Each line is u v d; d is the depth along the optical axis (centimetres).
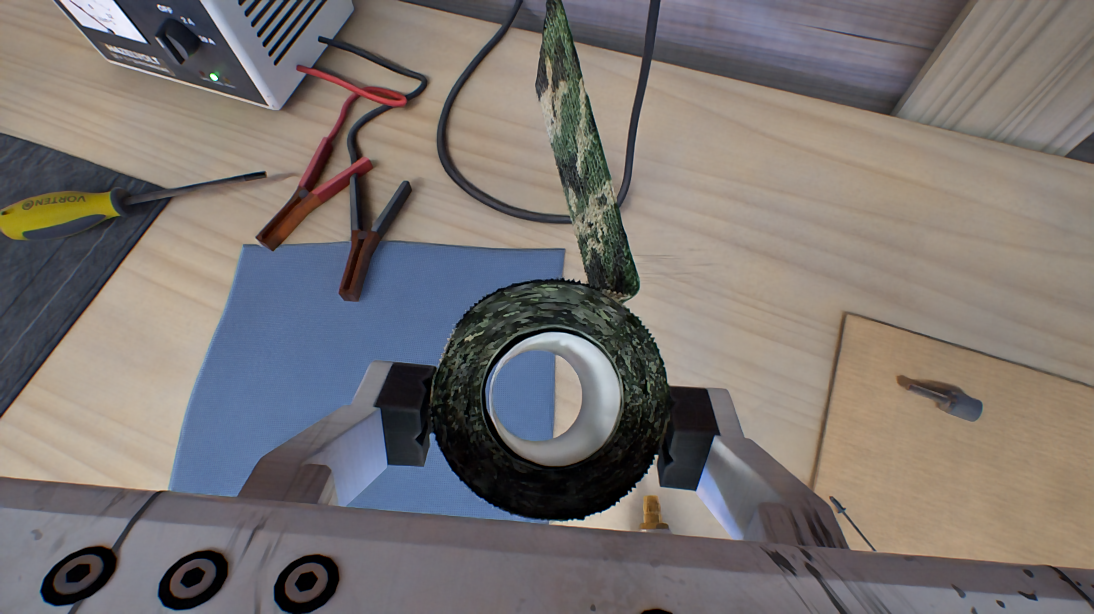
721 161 49.3
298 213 48.1
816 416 39.7
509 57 55.9
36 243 49.1
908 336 41.3
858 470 37.6
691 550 8.5
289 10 50.4
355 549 8.1
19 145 54.0
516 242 46.9
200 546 8.0
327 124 53.4
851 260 44.7
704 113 51.7
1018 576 8.5
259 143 52.9
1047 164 47.5
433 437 40.4
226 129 53.8
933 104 49.3
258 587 7.6
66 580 7.4
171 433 41.6
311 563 7.8
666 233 46.5
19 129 55.2
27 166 52.8
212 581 7.6
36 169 52.6
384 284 45.8
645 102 52.6
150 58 53.2
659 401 12.1
